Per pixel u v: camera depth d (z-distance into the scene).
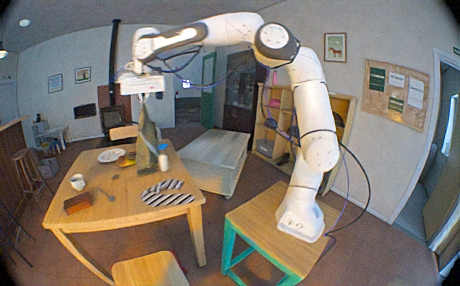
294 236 0.441
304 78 0.345
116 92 2.989
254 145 2.738
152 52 0.362
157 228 1.120
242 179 2.011
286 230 0.463
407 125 0.774
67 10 0.817
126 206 0.475
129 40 2.685
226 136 2.251
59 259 0.375
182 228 1.175
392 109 0.924
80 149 2.270
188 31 0.335
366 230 0.962
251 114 2.684
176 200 0.560
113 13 1.746
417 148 0.672
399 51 0.651
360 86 1.241
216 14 2.640
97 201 0.448
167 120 4.012
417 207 0.855
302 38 1.757
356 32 1.047
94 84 2.579
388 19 0.586
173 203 0.541
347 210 1.324
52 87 1.801
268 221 0.521
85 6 1.050
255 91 2.556
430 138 0.502
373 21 0.779
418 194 1.090
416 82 0.571
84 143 2.576
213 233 1.163
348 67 1.313
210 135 2.250
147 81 0.542
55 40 1.361
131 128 1.391
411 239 0.499
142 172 0.705
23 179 0.575
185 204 0.553
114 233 0.925
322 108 0.345
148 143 0.627
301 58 0.332
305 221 0.430
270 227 0.491
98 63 2.453
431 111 0.460
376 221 1.022
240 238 1.125
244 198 1.645
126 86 0.497
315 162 0.330
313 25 1.526
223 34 0.363
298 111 0.400
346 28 1.139
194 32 0.339
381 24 0.706
